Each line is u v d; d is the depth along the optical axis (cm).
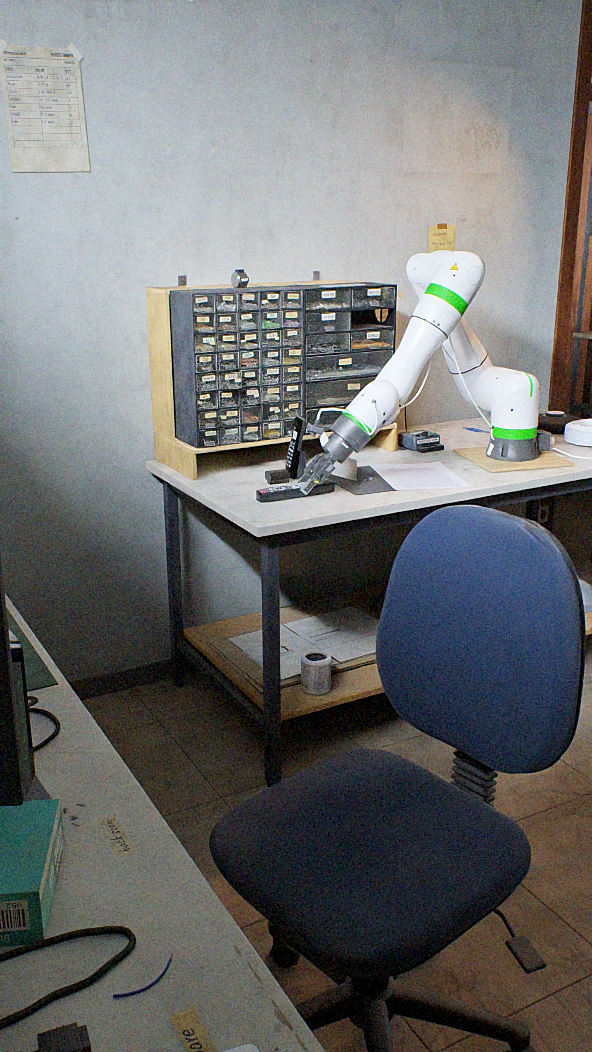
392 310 281.5
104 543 288.4
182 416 266.8
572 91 327.9
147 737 276.3
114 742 273.8
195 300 263.3
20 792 95.7
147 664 306.1
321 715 287.8
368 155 296.5
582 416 544.1
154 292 267.1
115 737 276.4
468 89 307.6
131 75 255.8
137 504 290.2
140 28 253.8
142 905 95.9
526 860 154.1
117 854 103.5
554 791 249.2
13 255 253.4
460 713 168.6
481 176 319.1
